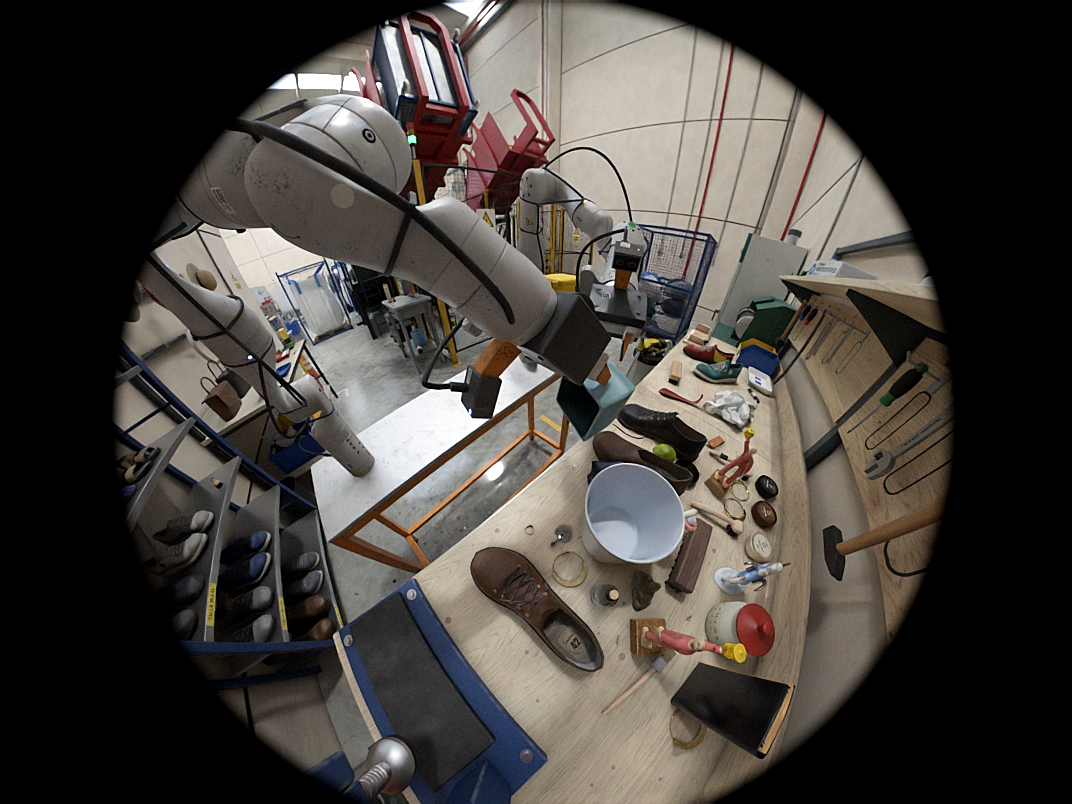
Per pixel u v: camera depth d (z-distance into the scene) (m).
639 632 0.266
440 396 0.815
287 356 1.352
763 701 0.097
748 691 0.120
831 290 0.365
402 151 0.076
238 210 0.054
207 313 0.116
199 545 0.310
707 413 0.709
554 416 1.990
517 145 3.438
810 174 1.159
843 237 0.490
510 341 0.187
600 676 0.237
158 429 0.379
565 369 0.189
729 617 0.235
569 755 0.150
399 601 0.298
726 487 0.455
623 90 2.229
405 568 0.706
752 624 0.202
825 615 0.168
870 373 0.257
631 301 0.307
